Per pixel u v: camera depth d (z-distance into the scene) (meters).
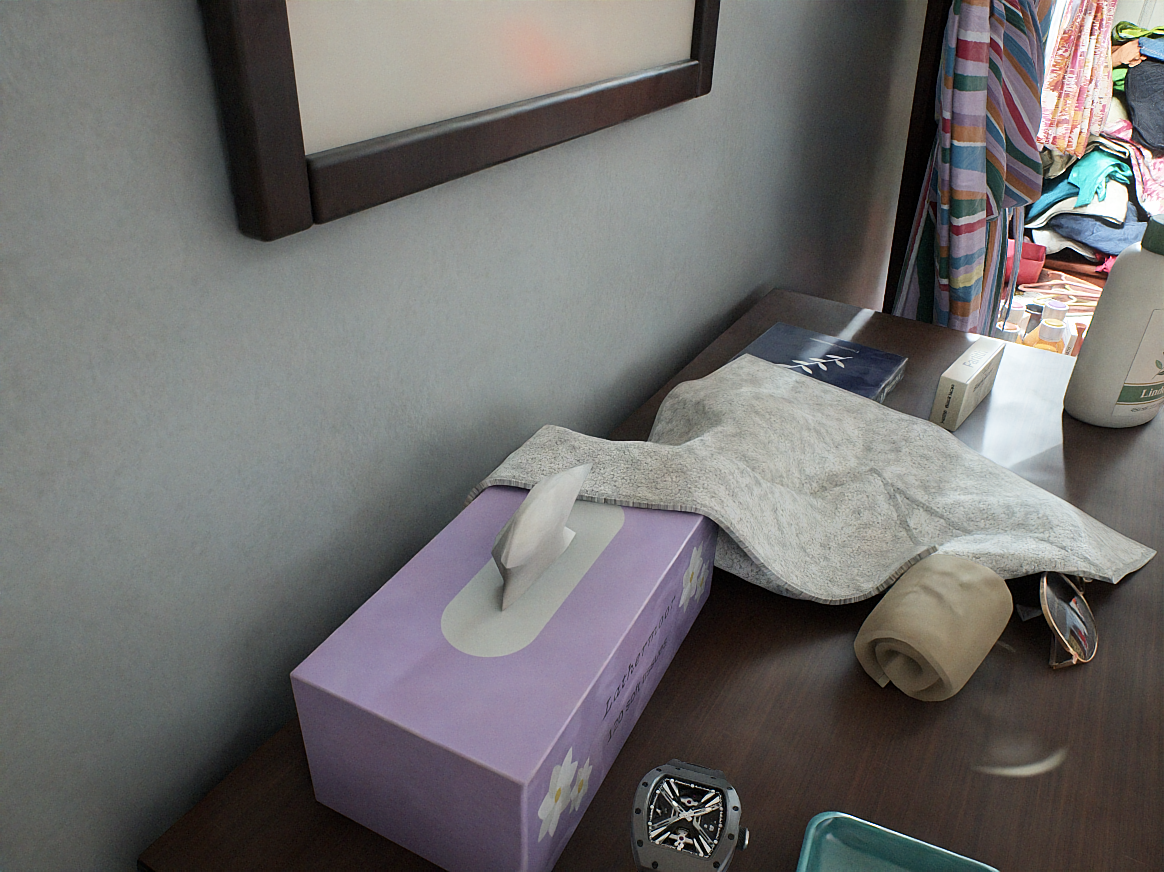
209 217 0.345
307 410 0.424
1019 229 1.067
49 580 0.331
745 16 0.736
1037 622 0.528
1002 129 0.835
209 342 0.362
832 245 1.226
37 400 0.307
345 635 0.386
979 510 0.583
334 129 0.372
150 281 0.331
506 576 0.401
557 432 0.521
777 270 1.032
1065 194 2.529
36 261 0.292
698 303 0.839
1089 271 2.550
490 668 0.372
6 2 0.263
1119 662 0.501
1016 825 0.411
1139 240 2.480
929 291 0.937
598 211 0.615
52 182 0.289
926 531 0.578
